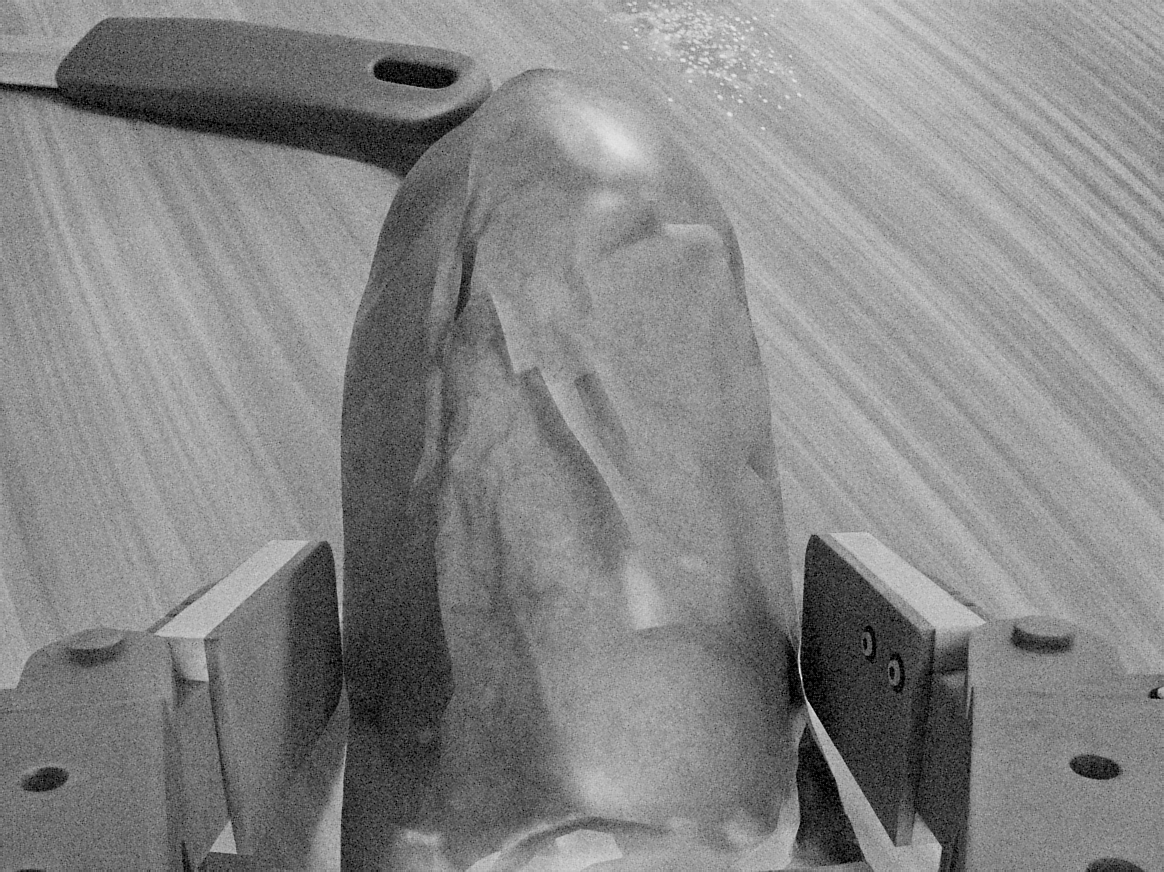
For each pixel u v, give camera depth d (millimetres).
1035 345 198
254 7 232
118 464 151
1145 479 181
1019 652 62
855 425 178
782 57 248
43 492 146
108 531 144
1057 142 248
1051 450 181
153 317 170
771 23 258
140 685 58
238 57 191
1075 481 178
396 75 199
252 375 165
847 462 172
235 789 72
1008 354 195
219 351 167
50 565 139
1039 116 255
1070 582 164
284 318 174
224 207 188
